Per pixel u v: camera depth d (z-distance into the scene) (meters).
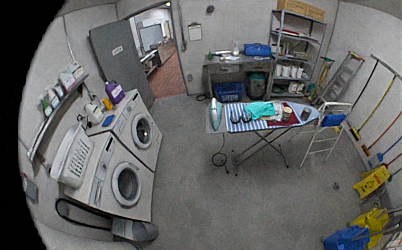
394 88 0.845
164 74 3.600
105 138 0.713
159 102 2.570
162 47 3.827
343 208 1.265
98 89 0.990
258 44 1.939
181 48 1.825
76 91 0.569
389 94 0.974
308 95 2.719
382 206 1.065
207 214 1.297
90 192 0.432
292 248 1.038
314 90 2.666
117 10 0.665
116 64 1.149
